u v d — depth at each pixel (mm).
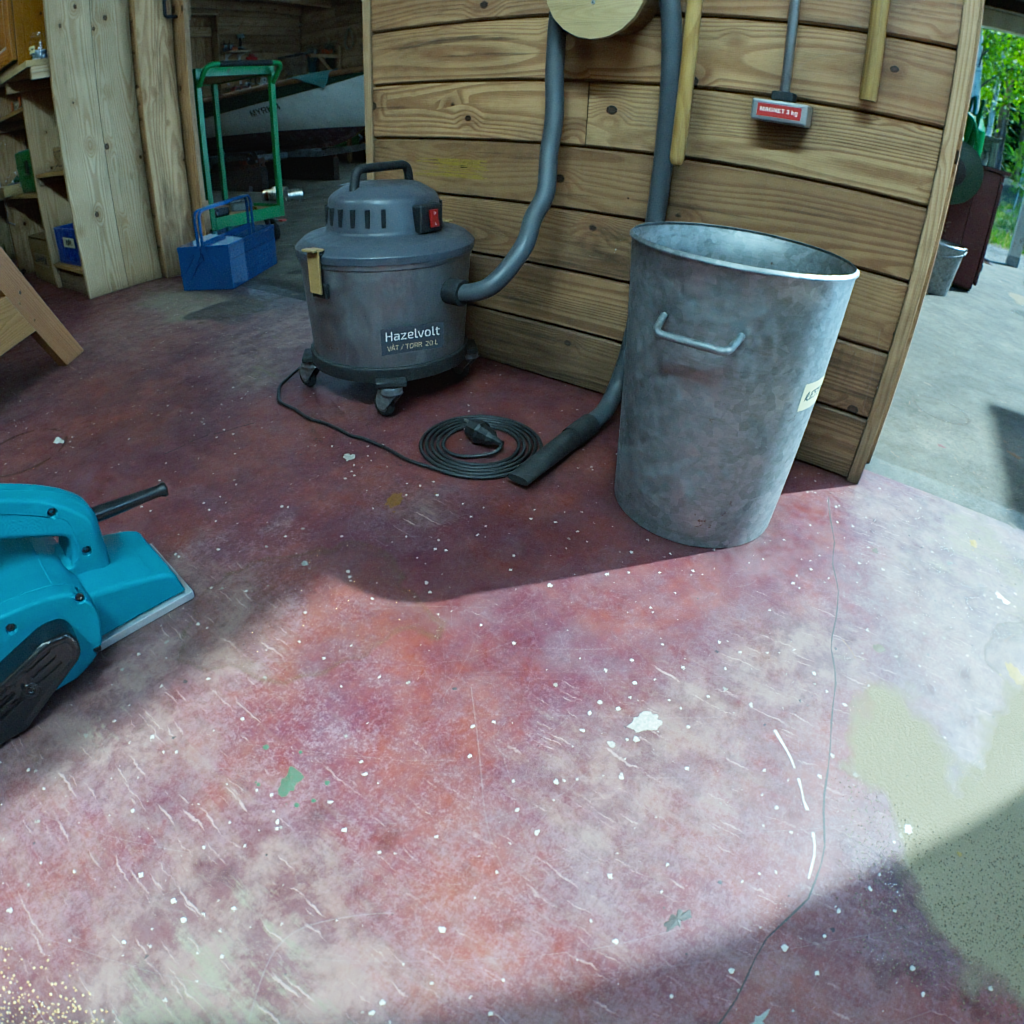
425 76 1167
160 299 1934
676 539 879
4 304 1150
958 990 355
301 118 4174
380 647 706
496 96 1102
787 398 726
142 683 636
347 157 7567
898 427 1242
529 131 1102
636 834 517
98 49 1613
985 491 1028
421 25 1110
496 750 595
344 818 525
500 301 1339
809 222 889
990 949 378
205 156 2207
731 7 784
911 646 703
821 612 760
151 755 560
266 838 501
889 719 610
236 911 440
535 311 1298
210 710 615
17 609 543
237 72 2144
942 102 676
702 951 422
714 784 559
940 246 2363
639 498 894
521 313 1321
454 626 739
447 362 1186
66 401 1257
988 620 735
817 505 972
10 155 2211
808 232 898
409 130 1258
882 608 764
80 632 612
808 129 818
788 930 430
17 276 1191
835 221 863
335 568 819
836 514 951
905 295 848
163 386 1314
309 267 1037
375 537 878
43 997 343
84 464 1027
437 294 1090
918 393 1422
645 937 436
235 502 940
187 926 422
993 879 434
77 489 958
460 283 1077
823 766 567
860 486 1027
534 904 463
